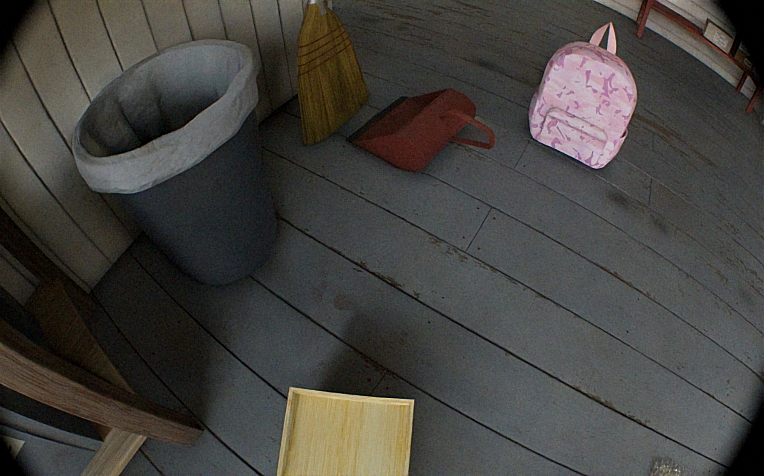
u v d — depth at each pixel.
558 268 0.765
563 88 0.806
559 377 0.634
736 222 0.837
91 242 0.689
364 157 0.941
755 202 0.895
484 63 1.212
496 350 0.672
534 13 1.558
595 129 0.815
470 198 0.867
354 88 0.990
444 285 0.748
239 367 0.657
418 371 0.656
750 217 0.852
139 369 0.641
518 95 1.107
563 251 0.787
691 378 0.593
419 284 0.750
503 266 0.770
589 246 0.793
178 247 0.598
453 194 0.874
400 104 1.052
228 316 0.714
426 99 1.029
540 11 1.586
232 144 0.507
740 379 0.561
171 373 0.643
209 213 0.554
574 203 0.862
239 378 0.646
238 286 0.750
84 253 0.677
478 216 0.840
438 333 0.695
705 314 0.675
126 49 0.546
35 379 0.226
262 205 0.679
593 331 0.680
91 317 0.698
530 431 0.583
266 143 0.979
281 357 0.671
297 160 0.939
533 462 0.549
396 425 0.489
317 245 0.802
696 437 0.513
